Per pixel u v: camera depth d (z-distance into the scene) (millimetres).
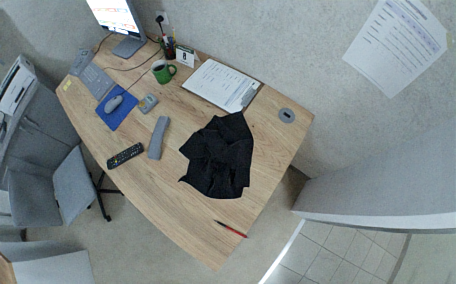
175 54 765
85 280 854
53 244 889
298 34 421
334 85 493
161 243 1155
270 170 605
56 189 785
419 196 260
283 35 457
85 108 671
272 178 597
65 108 674
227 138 622
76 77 746
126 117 655
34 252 521
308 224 1230
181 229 535
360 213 496
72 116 657
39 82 596
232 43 621
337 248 1160
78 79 739
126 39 813
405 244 1088
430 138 282
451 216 133
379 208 410
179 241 522
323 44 395
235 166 586
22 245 504
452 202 138
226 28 562
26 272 295
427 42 150
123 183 572
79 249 992
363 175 612
